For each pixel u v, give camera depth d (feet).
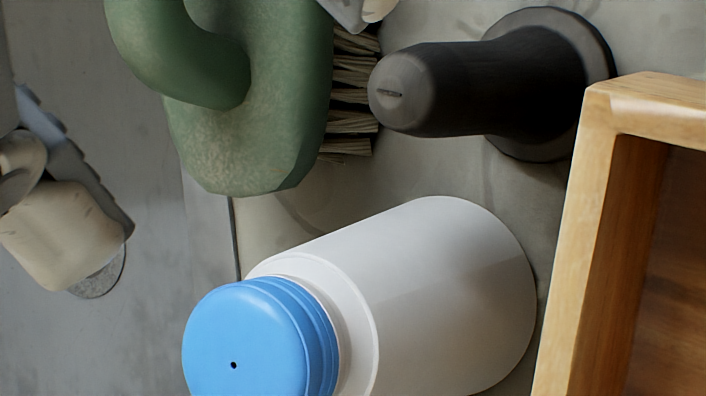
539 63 1.167
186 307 2.398
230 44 1.253
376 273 1.124
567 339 1.087
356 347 1.088
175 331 2.418
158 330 2.439
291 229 1.447
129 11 1.158
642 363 1.202
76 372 2.559
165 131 2.383
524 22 1.248
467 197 1.330
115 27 1.173
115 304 2.488
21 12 2.539
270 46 1.251
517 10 1.258
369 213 1.393
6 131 0.395
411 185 1.363
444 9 1.323
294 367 1.026
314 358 1.035
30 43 2.535
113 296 2.489
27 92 0.444
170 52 1.177
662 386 1.195
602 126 1.040
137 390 2.481
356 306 1.092
